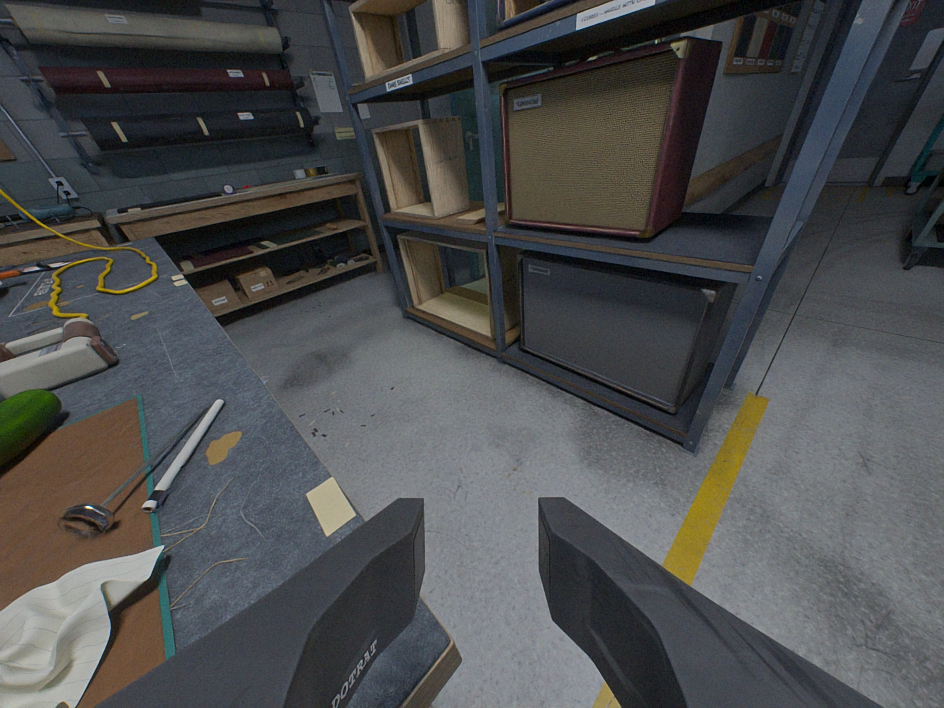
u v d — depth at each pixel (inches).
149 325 22.88
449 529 42.91
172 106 94.81
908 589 33.05
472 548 40.64
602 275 48.56
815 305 77.01
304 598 2.60
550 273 55.22
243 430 12.85
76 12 74.18
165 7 88.18
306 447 11.73
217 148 104.18
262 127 98.73
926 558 34.97
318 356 83.10
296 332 95.77
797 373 59.38
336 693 2.60
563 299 55.87
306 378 75.53
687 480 44.87
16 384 16.05
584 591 3.14
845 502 40.38
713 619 2.36
